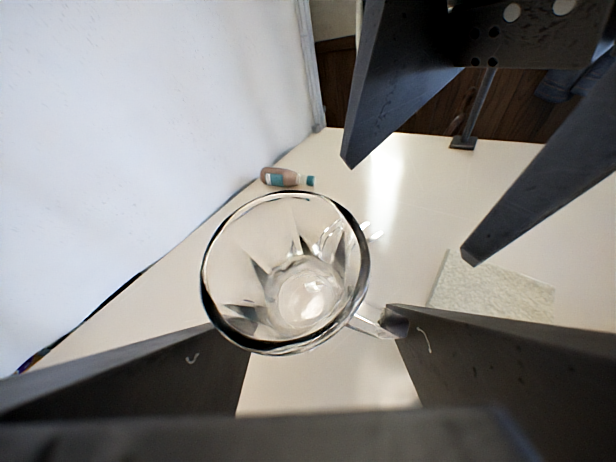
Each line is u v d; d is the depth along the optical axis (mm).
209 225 554
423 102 110
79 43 315
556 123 811
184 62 420
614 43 68
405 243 394
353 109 102
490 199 424
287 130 726
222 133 534
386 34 84
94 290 429
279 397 273
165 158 455
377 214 459
